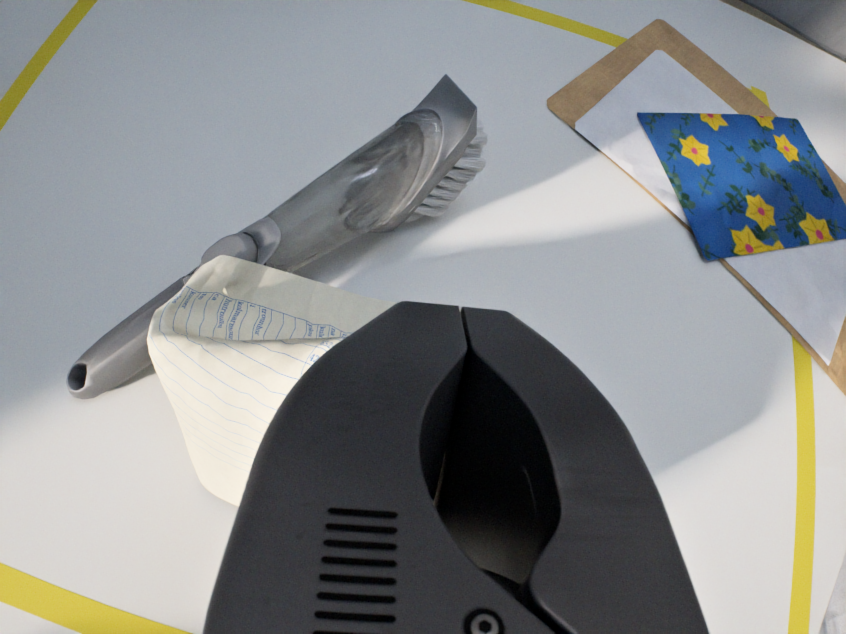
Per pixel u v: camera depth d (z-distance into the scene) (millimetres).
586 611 55
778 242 359
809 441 307
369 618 52
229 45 358
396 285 305
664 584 58
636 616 55
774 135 409
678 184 362
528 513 84
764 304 340
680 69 418
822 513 289
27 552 221
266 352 183
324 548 59
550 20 417
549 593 57
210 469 223
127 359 241
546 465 78
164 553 235
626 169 360
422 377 91
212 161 319
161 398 263
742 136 398
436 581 57
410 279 308
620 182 359
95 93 327
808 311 343
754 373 319
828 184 401
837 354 335
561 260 328
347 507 65
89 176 303
